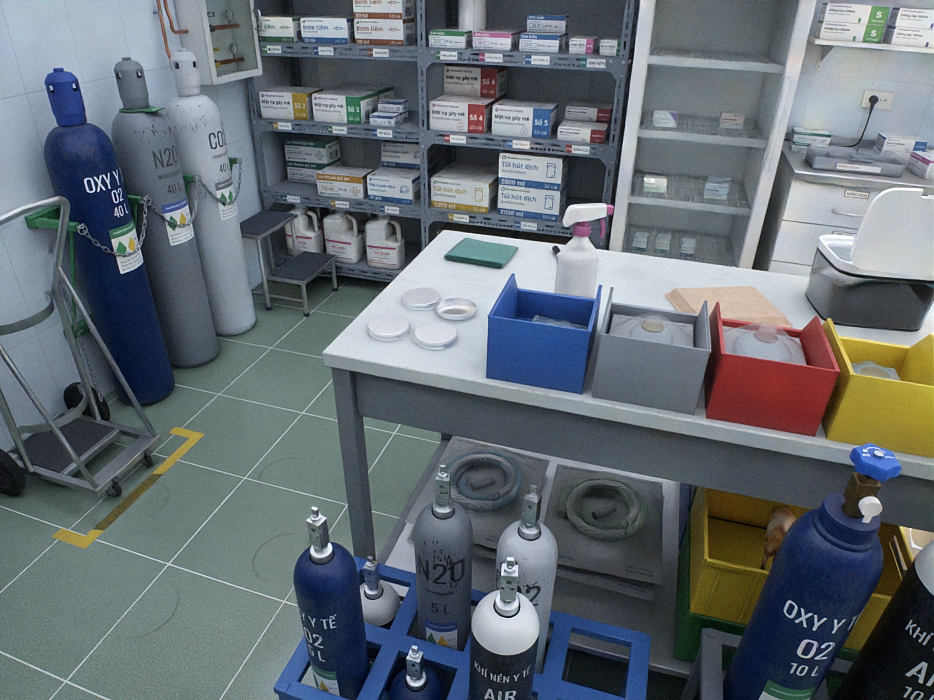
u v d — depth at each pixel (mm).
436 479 1084
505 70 3000
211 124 2540
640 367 1006
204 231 2723
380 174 3142
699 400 1056
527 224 2973
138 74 2240
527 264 1547
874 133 2741
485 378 1107
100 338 2049
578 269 1270
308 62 3389
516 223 2988
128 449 2140
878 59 2600
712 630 1204
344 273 3432
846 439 955
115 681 1511
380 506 2058
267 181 3433
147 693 1488
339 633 1074
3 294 2063
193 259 2572
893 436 930
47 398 2300
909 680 907
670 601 1492
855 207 2407
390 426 2425
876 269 1205
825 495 1028
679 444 1067
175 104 2484
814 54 2668
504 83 3022
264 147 3352
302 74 3434
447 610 1198
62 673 1521
